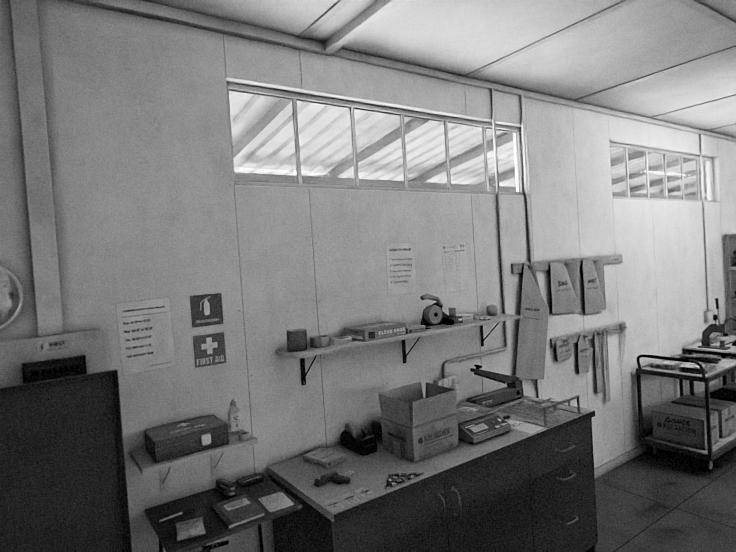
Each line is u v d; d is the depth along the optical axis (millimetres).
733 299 5506
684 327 4942
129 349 2071
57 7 1943
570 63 3105
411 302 2943
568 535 2781
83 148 1987
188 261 2214
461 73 3153
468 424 2581
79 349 1903
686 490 3714
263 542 2396
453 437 2476
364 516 2001
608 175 4187
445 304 3099
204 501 2119
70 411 1678
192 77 2235
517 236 3503
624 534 3200
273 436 2433
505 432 2646
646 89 3726
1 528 1571
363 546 1996
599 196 4104
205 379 2249
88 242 1992
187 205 2215
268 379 2422
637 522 3328
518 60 3002
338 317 2654
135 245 2091
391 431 2450
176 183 2189
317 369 2577
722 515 3345
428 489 2196
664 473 4011
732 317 5617
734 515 3336
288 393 2482
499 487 2461
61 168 1943
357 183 2800
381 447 2549
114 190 2048
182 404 2191
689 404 4405
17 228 1860
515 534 2525
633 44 2876
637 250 4442
